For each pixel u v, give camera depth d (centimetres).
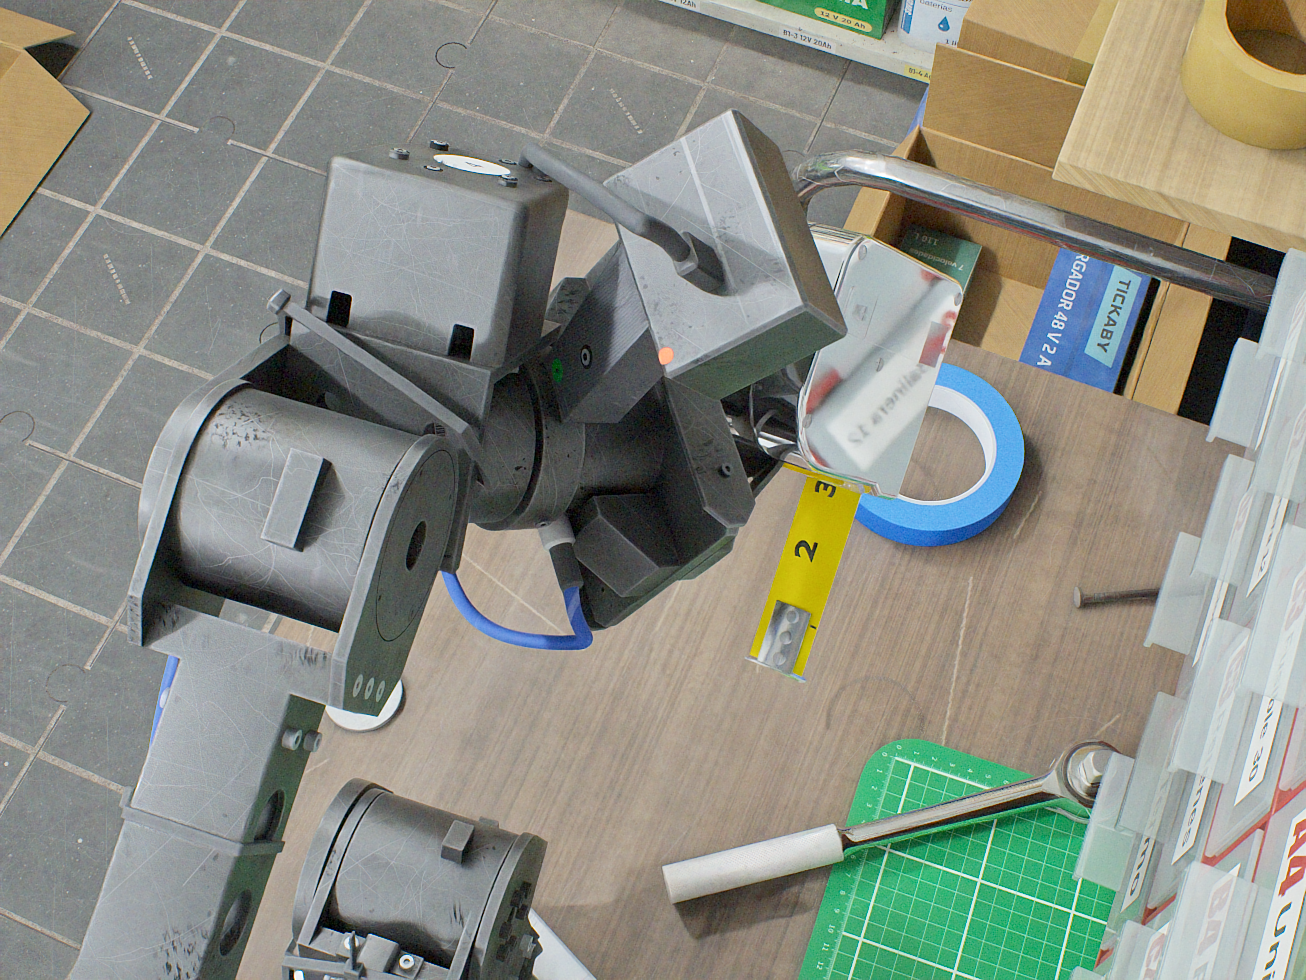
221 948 44.1
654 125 221.5
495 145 220.3
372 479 41.9
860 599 94.0
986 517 94.1
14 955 172.3
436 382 47.3
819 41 217.6
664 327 45.9
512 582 94.8
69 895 175.1
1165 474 97.4
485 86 225.0
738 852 85.1
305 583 42.1
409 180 46.2
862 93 223.5
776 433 56.9
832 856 85.2
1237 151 90.8
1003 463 95.5
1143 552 95.1
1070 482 97.3
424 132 221.5
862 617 93.5
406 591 44.5
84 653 187.8
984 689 91.4
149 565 42.0
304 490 41.3
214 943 41.6
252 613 189.8
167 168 219.4
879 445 60.1
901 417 60.7
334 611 42.5
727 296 45.1
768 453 58.6
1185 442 98.4
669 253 43.3
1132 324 169.8
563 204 49.3
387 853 67.6
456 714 91.2
